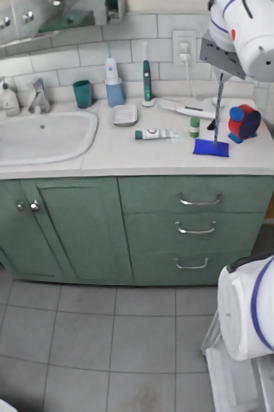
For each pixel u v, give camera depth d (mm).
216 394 1016
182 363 1249
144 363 1261
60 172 908
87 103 1131
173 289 1525
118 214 1059
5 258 1335
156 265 1296
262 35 350
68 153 931
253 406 946
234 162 881
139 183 948
